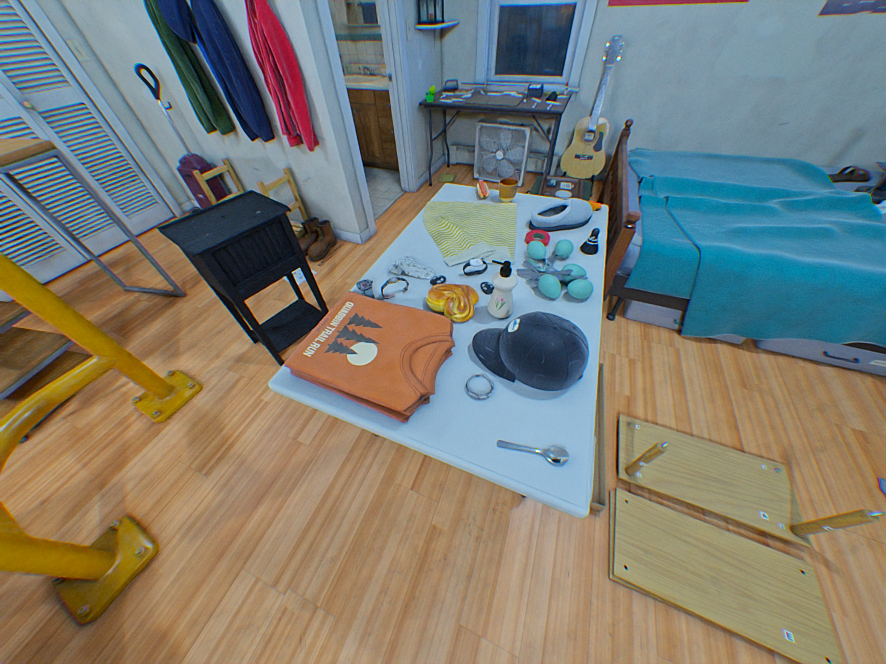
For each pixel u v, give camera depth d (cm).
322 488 125.5
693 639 93.2
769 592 97.4
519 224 121.8
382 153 334.2
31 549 86.6
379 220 273.9
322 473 129.4
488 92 282.1
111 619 100.7
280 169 228.0
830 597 98.4
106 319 198.3
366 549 111.1
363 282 92.3
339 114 191.5
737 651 91.2
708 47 228.2
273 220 131.5
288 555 110.7
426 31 259.1
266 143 216.2
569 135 298.4
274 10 156.0
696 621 95.8
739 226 150.6
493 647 93.5
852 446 129.6
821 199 158.8
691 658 90.6
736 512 111.2
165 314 199.7
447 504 120.0
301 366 70.4
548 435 64.0
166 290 216.5
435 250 111.5
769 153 254.8
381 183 327.9
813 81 220.7
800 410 141.1
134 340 185.0
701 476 119.6
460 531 113.9
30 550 86.4
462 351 79.7
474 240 112.4
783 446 130.5
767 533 110.3
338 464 131.7
